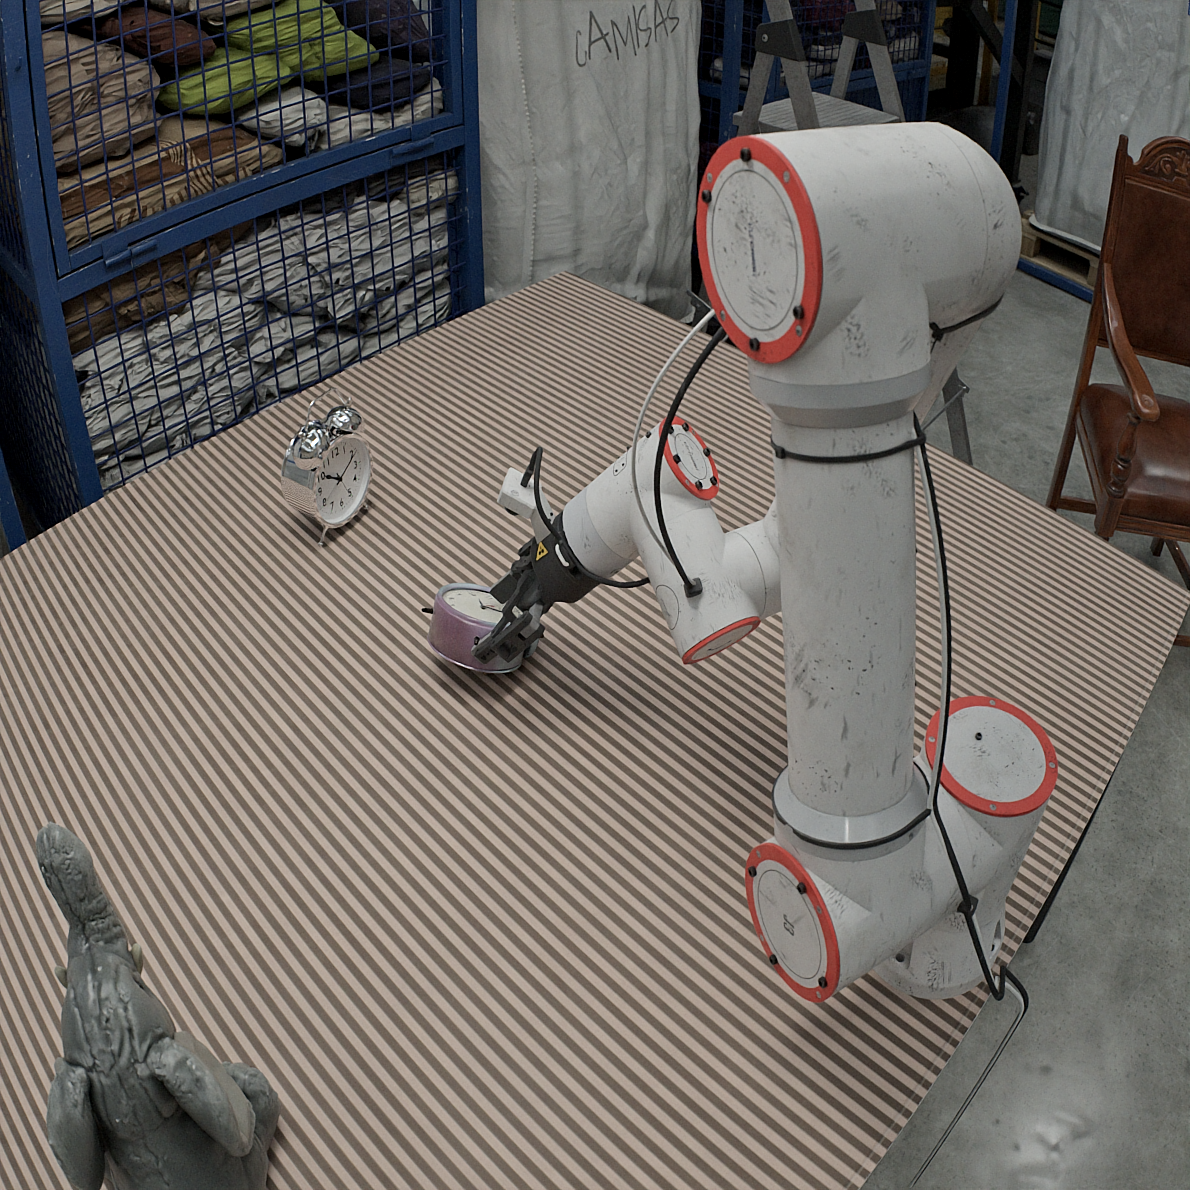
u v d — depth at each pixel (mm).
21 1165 638
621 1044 787
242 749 1019
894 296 523
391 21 1712
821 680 621
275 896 885
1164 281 2113
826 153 505
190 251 1591
